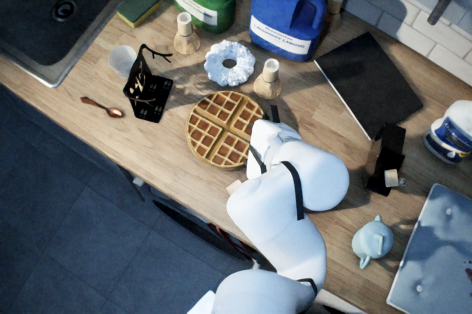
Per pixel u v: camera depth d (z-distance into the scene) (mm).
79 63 1134
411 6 1047
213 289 1865
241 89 1127
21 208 1926
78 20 1364
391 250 1026
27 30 1351
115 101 1107
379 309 986
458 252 988
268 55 1156
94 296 1833
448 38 1060
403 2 1052
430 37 1097
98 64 1134
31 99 1102
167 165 1066
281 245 595
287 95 1126
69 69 1125
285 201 588
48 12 1372
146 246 1905
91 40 1150
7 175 1966
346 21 1195
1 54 1134
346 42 1176
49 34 1348
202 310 959
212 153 1041
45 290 1828
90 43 1149
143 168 1062
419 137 1108
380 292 998
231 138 1051
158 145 1079
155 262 1887
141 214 1943
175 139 1085
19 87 1111
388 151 958
